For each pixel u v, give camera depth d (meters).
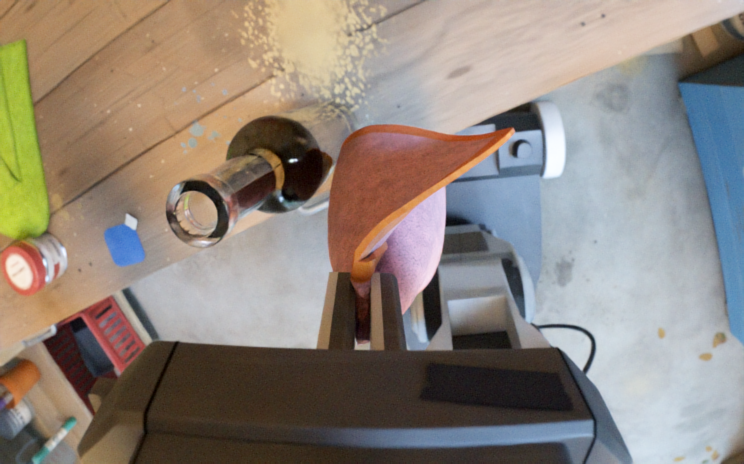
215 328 1.601
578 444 0.079
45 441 1.215
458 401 0.085
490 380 0.089
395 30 0.446
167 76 0.488
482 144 0.213
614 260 1.349
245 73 0.477
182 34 0.471
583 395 0.085
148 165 0.522
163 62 0.483
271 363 0.094
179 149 0.512
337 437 0.079
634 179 1.267
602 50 0.423
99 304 1.394
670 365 1.430
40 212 0.560
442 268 0.754
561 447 0.077
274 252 1.482
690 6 0.393
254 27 0.461
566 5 0.415
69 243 0.571
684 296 1.350
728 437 1.494
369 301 0.155
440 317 0.712
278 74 0.472
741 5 0.380
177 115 0.500
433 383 0.089
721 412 1.463
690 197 1.255
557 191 1.311
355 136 0.282
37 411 1.175
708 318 1.361
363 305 0.151
